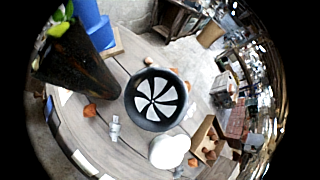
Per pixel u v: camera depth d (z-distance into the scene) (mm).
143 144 167
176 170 155
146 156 162
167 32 1144
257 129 1504
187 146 140
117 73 181
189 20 770
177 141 138
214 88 1224
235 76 1410
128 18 670
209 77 1427
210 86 1381
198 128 209
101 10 300
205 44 1523
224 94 996
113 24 204
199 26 1245
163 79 135
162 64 216
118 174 129
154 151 120
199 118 218
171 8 709
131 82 106
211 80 1430
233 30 2260
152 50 218
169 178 159
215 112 1309
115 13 463
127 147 156
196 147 153
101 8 274
